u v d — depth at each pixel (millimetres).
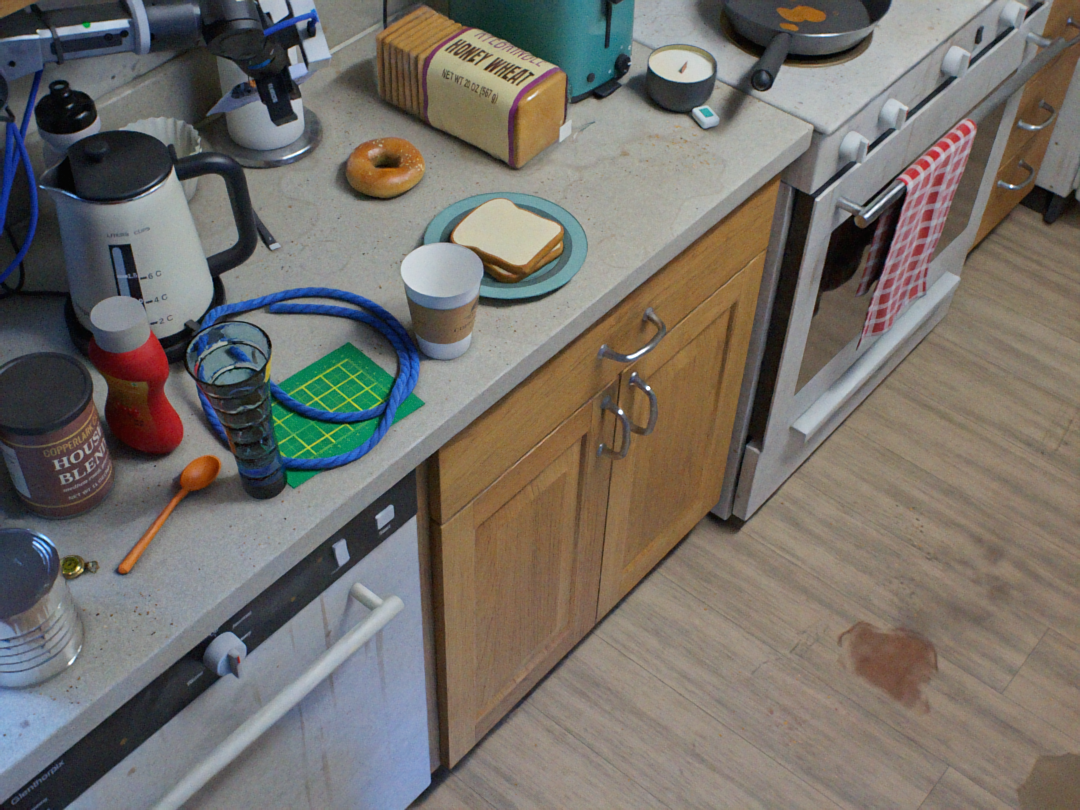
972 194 2676
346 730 1799
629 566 2332
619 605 2495
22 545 1271
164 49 1356
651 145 1896
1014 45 2384
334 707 1740
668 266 1849
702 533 2613
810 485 2702
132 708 1385
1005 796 2264
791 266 2147
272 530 1427
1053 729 2351
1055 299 3094
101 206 1446
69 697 1287
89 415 1373
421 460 1542
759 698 2374
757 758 2296
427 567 1781
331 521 1456
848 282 2651
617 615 2480
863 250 2717
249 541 1416
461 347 1596
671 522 2396
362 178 1778
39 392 1357
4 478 1462
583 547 2112
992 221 3043
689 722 2338
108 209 1448
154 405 1437
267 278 1688
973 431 2813
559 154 1875
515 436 1745
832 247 2625
